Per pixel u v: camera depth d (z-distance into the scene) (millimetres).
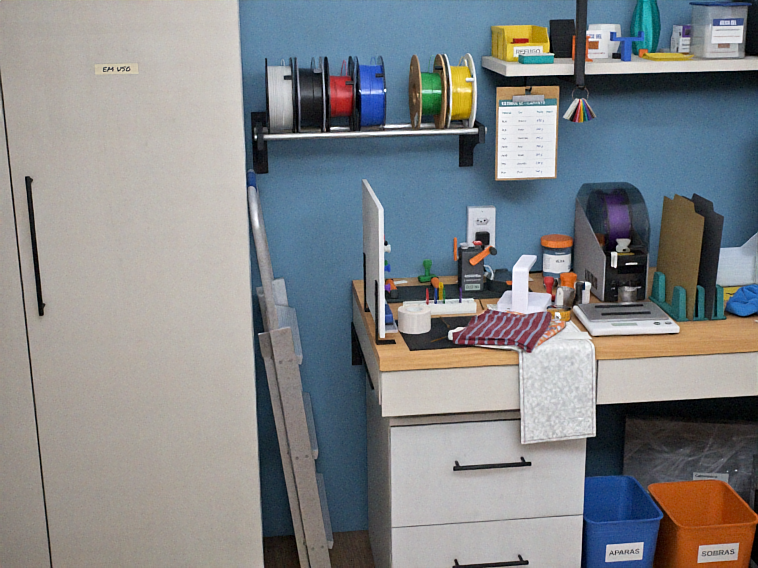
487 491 2680
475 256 2886
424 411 2530
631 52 3012
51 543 2613
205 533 2652
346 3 2889
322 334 3129
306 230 3042
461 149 3022
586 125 3053
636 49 2922
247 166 2976
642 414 3314
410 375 2502
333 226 3048
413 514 2674
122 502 2606
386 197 3043
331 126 2892
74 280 2449
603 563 2763
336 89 2767
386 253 3086
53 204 2398
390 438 2617
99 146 2376
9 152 2358
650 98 3053
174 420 2565
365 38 2919
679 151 3104
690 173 3125
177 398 2551
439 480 2658
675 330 2595
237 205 2445
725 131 3103
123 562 2648
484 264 3128
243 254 2477
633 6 2978
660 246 2867
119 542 2633
